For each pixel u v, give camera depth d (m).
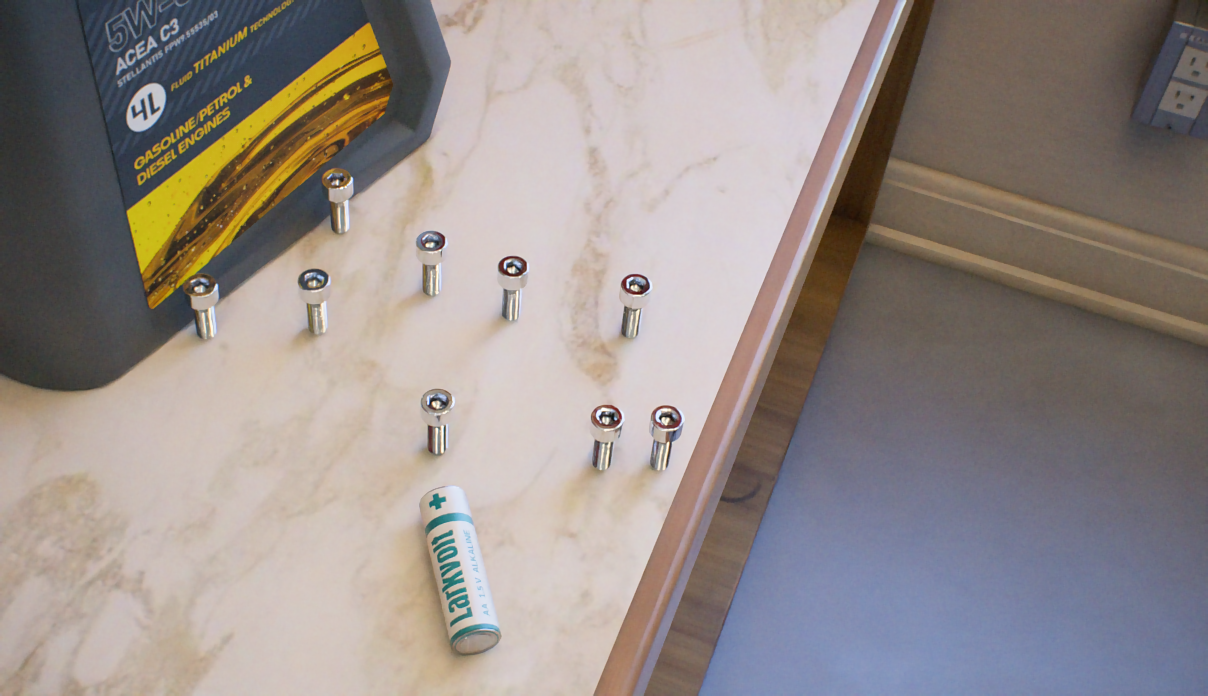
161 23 0.452
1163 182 1.633
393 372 0.532
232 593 0.477
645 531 0.501
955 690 1.459
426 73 0.573
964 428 1.642
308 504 0.498
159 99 0.467
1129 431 1.656
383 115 0.577
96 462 0.501
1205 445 1.653
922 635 1.491
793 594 1.506
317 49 0.522
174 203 0.497
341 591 0.480
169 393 0.519
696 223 0.584
